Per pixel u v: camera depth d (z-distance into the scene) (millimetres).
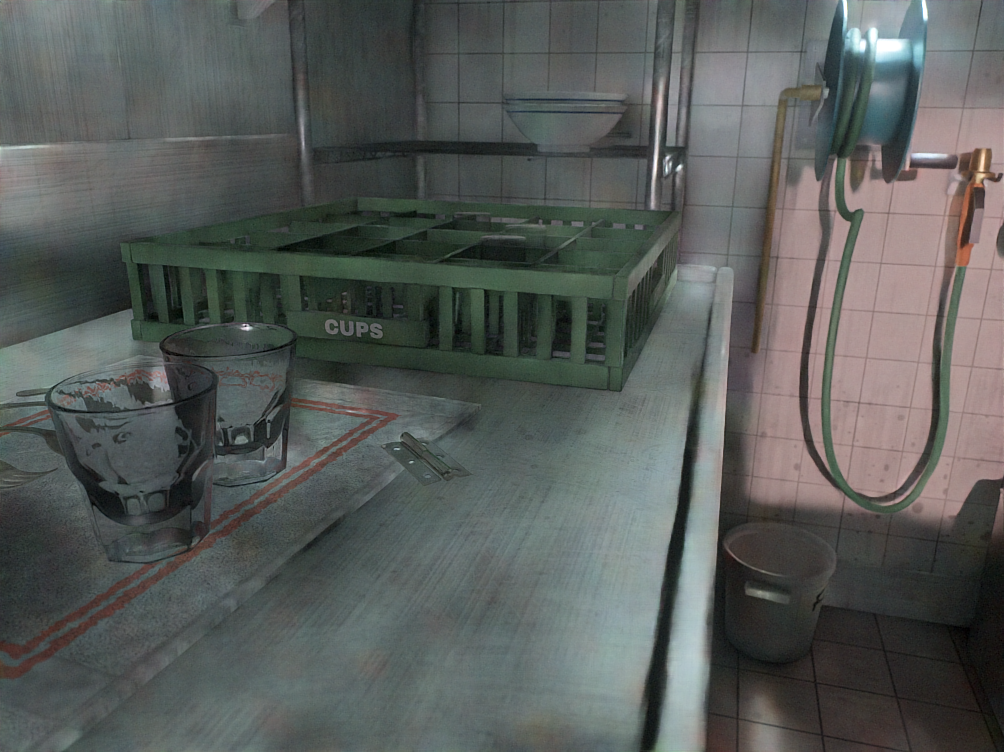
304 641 358
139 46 966
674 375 733
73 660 338
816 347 1712
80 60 882
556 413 636
